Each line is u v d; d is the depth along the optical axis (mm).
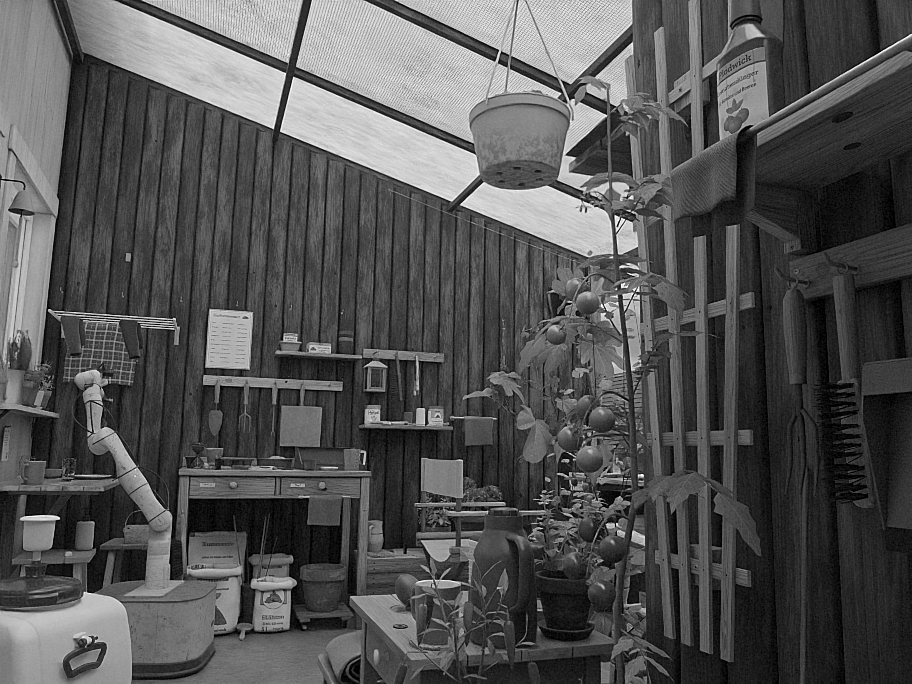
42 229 3875
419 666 1187
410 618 1476
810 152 858
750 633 1046
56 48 3745
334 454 4237
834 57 965
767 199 955
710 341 1187
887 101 730
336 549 4232
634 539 1918
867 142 827
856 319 866
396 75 3549
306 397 4296
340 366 4391
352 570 4246
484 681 1256
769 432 1045
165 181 4201
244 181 4350
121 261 4061
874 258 865
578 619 1326
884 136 810
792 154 865
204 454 4067
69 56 4063
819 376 968
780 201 962
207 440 4082
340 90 3779
